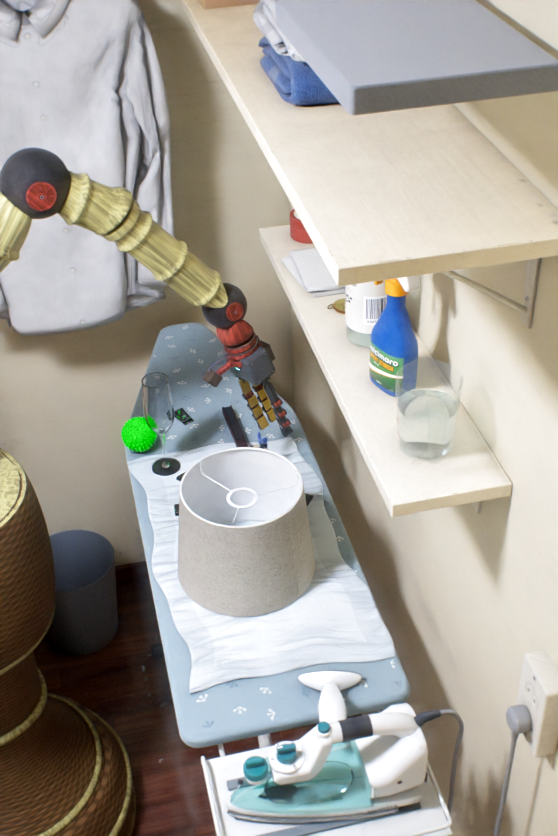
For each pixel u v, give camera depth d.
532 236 1.131
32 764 2.284
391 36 1.134
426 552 1.899
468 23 1.163
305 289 1.847
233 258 2.622
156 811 2.555
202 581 1.851
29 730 2.249
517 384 1.375
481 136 1.344
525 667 1.424
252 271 2.656
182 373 2.467
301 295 1.846
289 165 1.287
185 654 1.805
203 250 2.590
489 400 1.480
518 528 1.451
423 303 1.694
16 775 2.265
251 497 2.019
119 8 2.037
